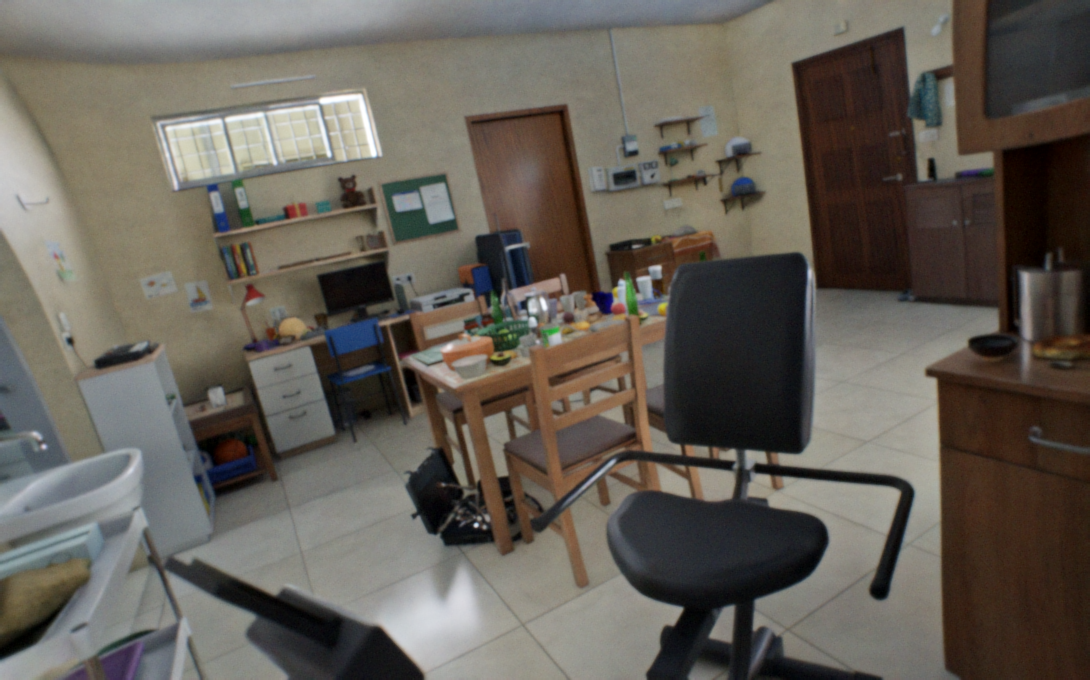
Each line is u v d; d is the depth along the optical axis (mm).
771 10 5721
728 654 1690
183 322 4318
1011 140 1154
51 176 3610
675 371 1545
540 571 2356
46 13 3296
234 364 4510
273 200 4511
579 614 2069
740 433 1453
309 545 2914
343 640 570
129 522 1518
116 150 4009
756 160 6419
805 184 5956
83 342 3085
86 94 3916
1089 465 1083
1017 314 1363
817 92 5559
